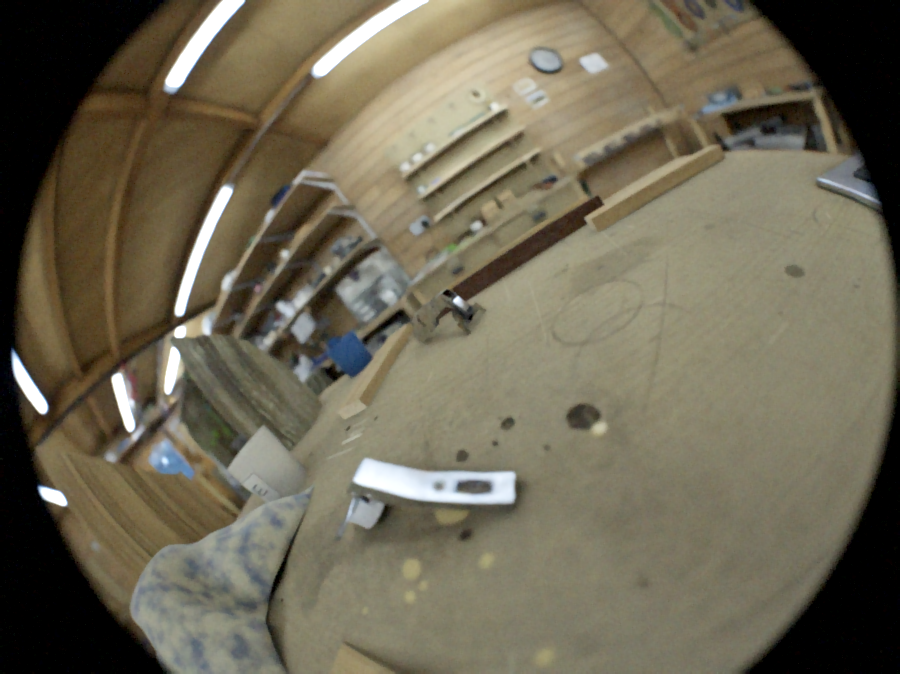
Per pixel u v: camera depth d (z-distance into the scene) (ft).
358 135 5.330
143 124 0.928
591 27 3.168
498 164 5.332
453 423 0.659
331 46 2.418
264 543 0.499
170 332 5.418
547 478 0.366
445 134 5.097
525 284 1.134
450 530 0.386
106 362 2.878
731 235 0.415
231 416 1.249
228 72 1.632
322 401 2.010
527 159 5.022
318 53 2.469
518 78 4.378
